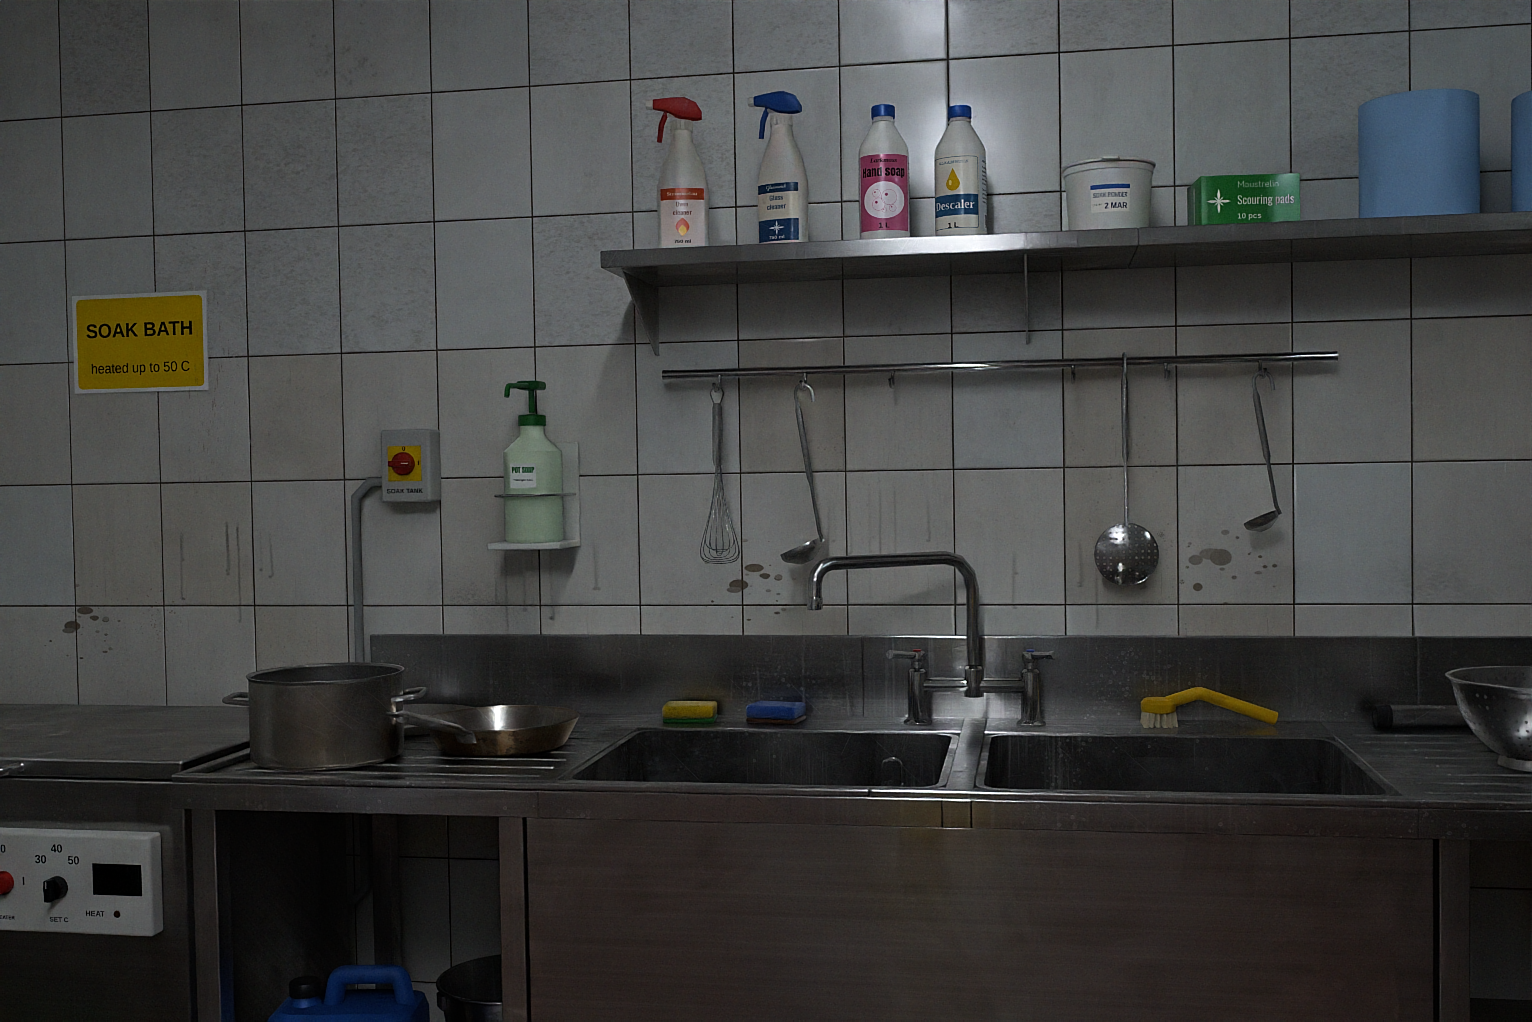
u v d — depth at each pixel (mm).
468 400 2916
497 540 2915
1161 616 2703
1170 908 2015
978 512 2754
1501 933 2620
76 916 2367
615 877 2148
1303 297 2644
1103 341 2706
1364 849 1969
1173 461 2691
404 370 2937
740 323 2819
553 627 2901
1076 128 2702
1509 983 2620
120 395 3044
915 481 2771
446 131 2907
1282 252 2516
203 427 3015
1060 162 2710
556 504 2798
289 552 2991
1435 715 2530
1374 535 2635
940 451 2762
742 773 2656
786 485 2814
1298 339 2647
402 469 2859
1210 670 2670
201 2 2987
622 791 2139
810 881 2099
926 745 2599
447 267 2916
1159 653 2685
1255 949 1997
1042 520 2734
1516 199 2428
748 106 2804
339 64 2940
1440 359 2607
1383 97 2409
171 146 3008
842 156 2776
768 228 2619
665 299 2842
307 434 2977
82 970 2407
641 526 2864
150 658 3051
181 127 3003
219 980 2279
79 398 3061
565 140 2866
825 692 2791
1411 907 1961
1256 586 2673
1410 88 2604
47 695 3095
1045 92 2709
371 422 2952
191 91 2997
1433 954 1960
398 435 2876
